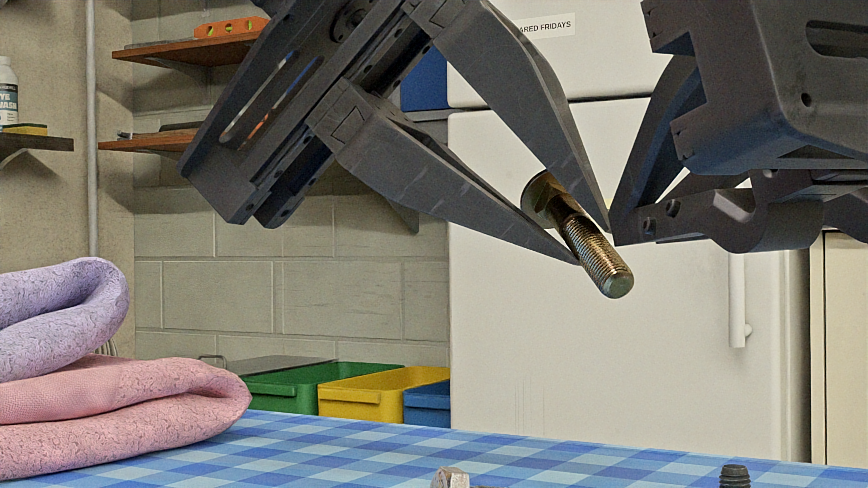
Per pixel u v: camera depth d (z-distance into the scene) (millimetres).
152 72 3105
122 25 3117
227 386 413
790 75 186
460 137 1827
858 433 1582
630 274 316
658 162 280
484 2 322
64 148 2667
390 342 2689
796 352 1648
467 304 1822
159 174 3095
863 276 1577
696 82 255
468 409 1823
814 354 1614
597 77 1697
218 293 2980
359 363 2686
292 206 380
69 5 2957
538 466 368
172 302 3071
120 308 427
